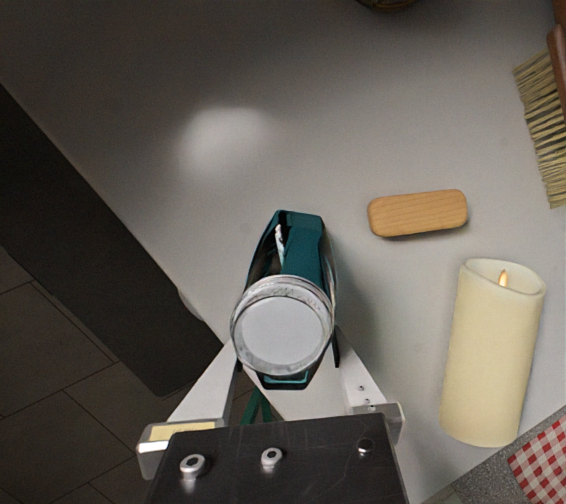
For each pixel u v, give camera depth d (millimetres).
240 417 1296
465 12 327
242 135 296
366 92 317
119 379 1151
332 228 335
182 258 304
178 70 275
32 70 253
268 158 306
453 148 352
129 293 1095
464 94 343
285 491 100
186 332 1168
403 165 342
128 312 1106
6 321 1036
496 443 346
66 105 262
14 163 958
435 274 378
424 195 321
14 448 1114
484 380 331
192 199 296
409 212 320
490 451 459
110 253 1059
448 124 345
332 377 370
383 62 316
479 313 324
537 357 446
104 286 1073
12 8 244
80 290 1059
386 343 379
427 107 336
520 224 395
